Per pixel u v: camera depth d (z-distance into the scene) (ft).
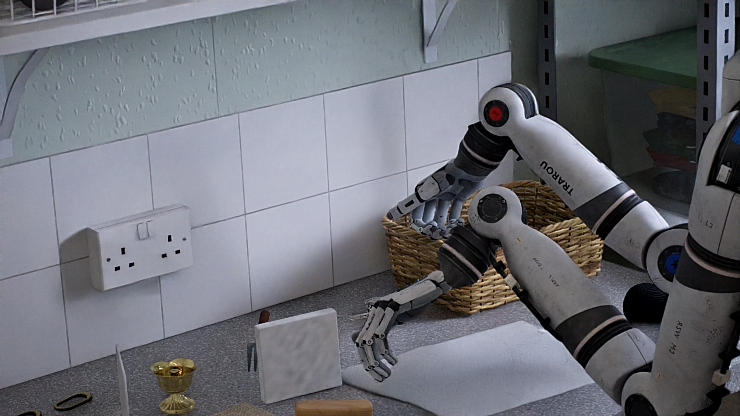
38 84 7.718
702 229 6.200
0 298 7.797
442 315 8.518
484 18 9.235
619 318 6.902
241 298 8.611
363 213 8.975
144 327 8.297
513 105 7.871
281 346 7.566
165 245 8.147
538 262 7.013
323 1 8.573
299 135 8.625
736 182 6.063
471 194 8.276
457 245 7.139
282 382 7.613
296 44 8.526
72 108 7.846
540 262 7.011
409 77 8.978
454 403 7.497
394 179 9.056
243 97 8.399
